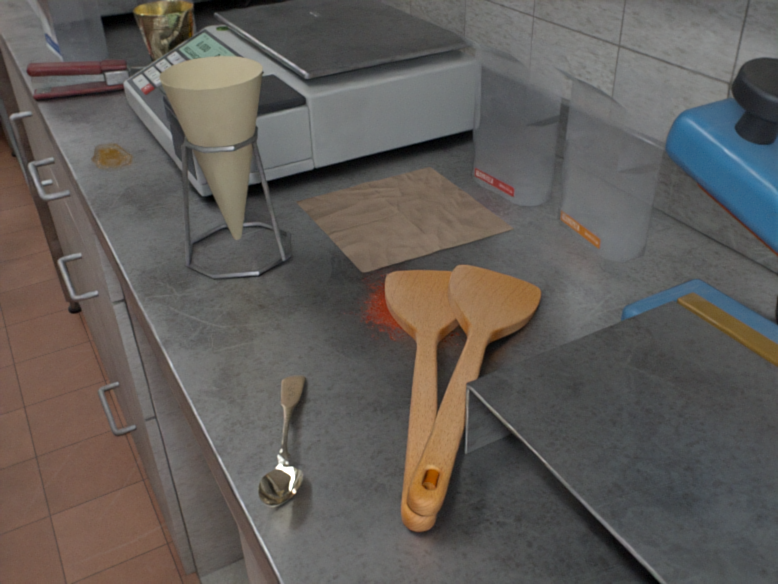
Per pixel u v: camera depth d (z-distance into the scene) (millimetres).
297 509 515
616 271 746
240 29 1050
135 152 1019
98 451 1827
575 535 491
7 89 1927
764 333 564
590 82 900
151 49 1161
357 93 916
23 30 1543
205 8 1649
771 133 485
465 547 486
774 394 499
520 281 716
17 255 2601
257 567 552
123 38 1474
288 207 877
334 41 988
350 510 513
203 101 667
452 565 475
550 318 686
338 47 966
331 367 638
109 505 1690
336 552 486
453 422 538
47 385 2033
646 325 564
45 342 2190
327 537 496
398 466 545
